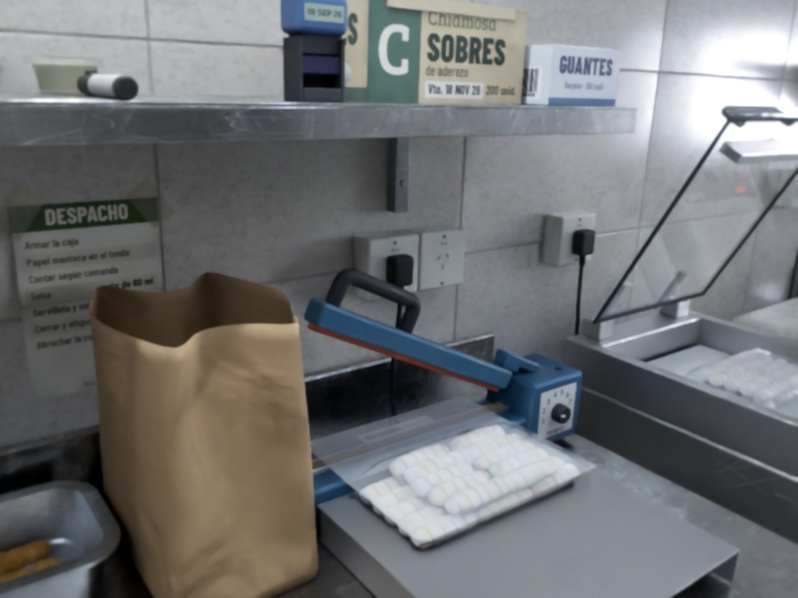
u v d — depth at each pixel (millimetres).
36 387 764
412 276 960
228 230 855
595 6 1134
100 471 807
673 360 1235
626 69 1218
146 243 797
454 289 1102
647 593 644
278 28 830
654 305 1223
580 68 812
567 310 1282
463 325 1133
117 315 744
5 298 727
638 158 1297
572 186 1207
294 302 935
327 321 746
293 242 912
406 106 661
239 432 660
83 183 745
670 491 893
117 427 647
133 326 746
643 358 1230
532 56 803
